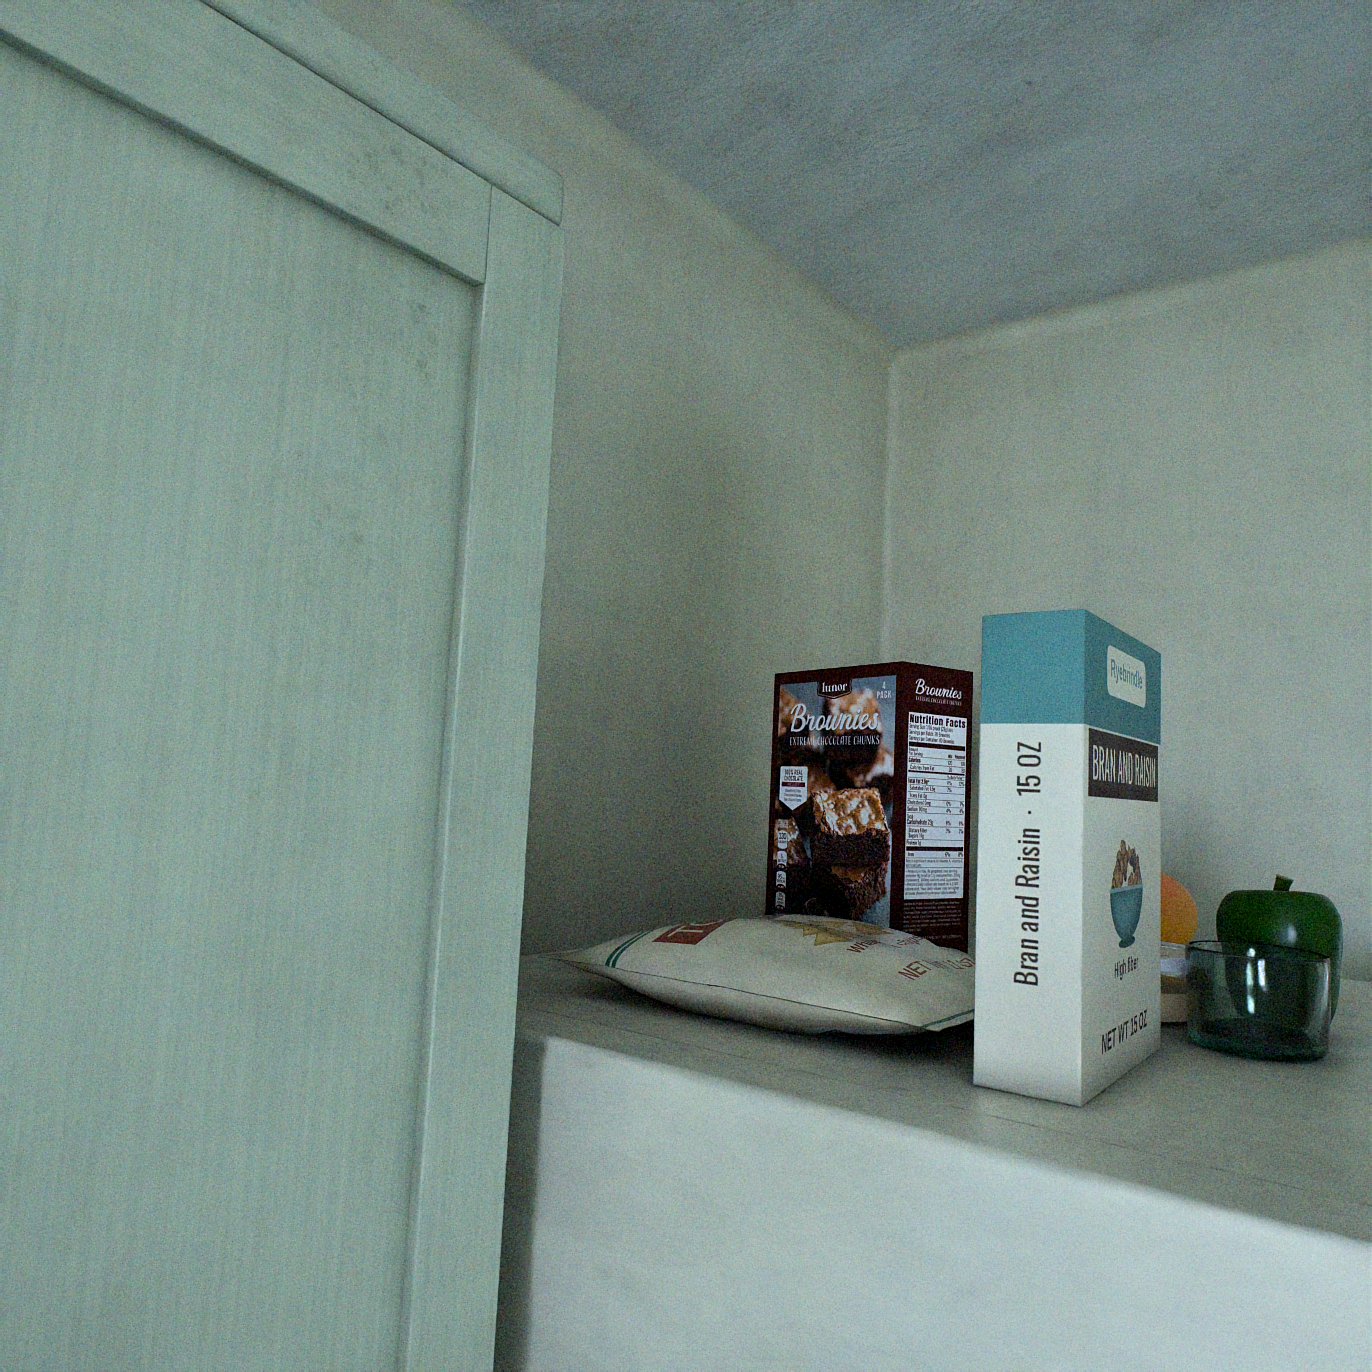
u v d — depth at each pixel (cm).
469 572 57.2
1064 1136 49.0
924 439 162.2
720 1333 54.0
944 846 103.8
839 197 123.8
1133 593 140.8
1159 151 112.5
